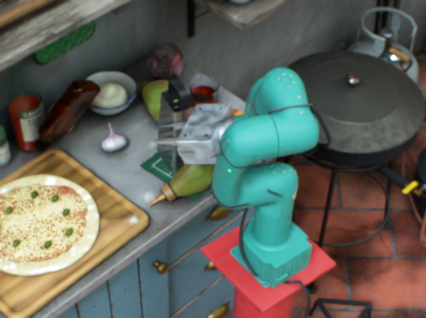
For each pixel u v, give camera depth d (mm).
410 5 3326
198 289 2348
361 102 2421
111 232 1893
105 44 2182
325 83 2475
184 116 1905
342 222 3062
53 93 2152
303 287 1821
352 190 3160
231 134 1474
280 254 1798
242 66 2712
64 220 1898
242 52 2663
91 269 1848
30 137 2040
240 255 1886
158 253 2022
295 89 1495
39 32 1585
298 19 2783
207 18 2426
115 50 2224
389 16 3249
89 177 2001
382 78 2498
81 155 2076
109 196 1961
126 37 2224
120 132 2126
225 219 2214
